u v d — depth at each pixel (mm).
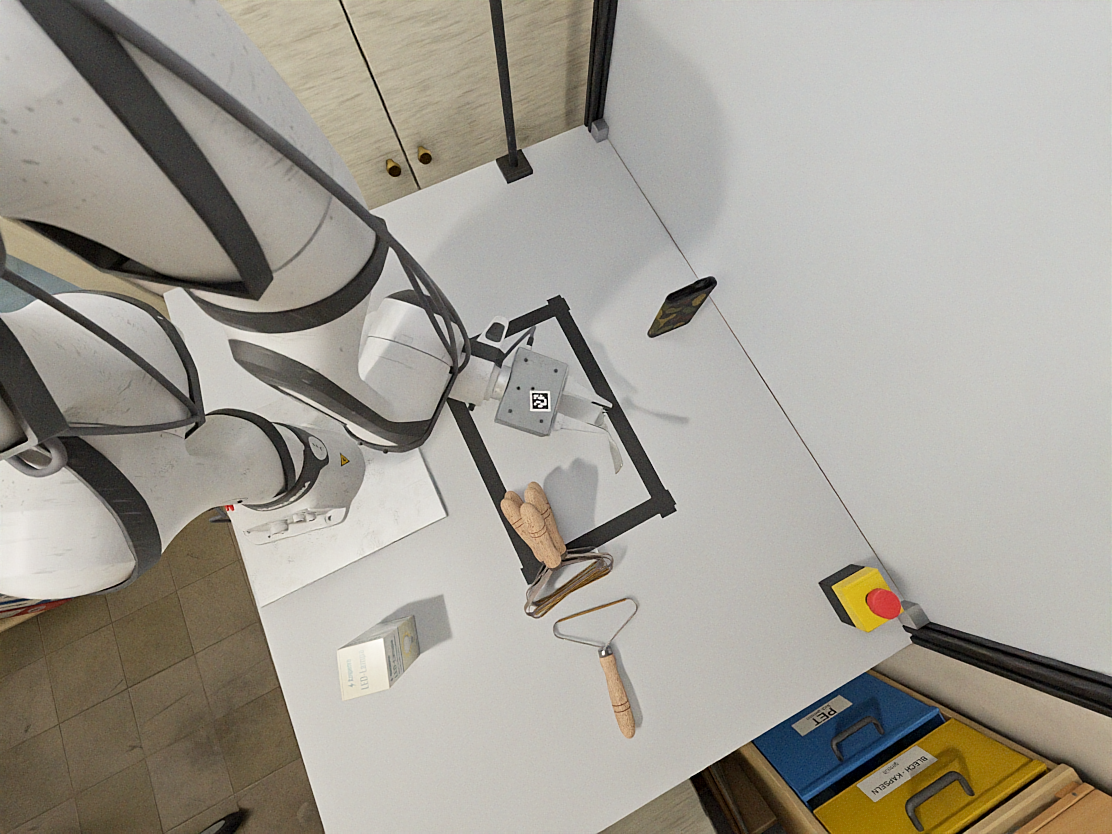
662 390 697
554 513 650
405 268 300
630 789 564
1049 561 405
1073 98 266
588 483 661
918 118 345
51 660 1421
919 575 571
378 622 613
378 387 397
